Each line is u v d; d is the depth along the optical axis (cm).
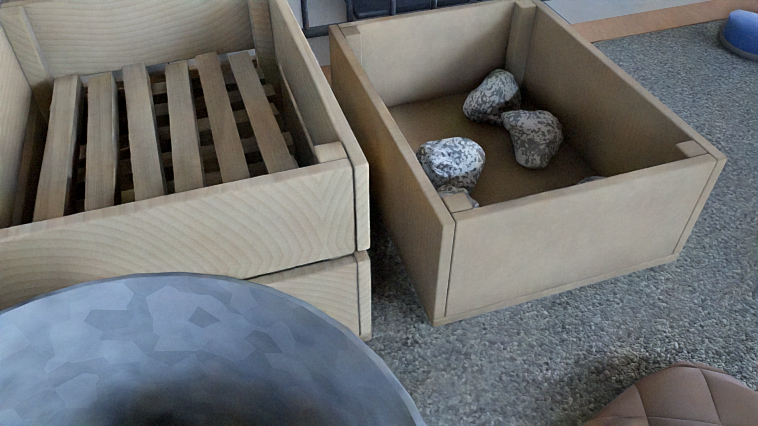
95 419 33.3
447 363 51.9
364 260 46.4
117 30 61.6
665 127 56.1
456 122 75.5
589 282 57.7
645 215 53.1
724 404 46.0
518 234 49.2
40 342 29.2
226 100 55.5
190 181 47.4
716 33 94.0
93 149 50.6
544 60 73.3
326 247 43.9
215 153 53.0
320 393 30.6
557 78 71.5
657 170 50.0
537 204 47.4
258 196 38.8
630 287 57.8
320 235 42.9
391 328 54.5
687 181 51.6
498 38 76.1
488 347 53.0
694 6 98.4
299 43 51.5
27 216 51.5
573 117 70.1
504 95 70.7
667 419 44.8
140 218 37.0
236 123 56.3
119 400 33.3
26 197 52.4
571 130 71.1
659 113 56.4
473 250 48.7
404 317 55.4
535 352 52.6
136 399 33.8
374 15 94.9
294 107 61.5
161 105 58.3
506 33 76.0
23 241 35.5
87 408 32.6
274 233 41.4
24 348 28.9
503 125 72.7
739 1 99.9
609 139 64.5
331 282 46.7
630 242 55.2
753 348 52.8
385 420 26.4
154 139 51.3
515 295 55.1
